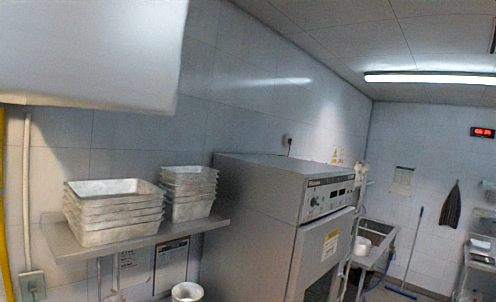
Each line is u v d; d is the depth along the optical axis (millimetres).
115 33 117
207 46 1357
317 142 2542
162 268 1349
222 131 1538
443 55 1648
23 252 843
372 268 2708
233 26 1473
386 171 3635
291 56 1969
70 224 870
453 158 3060
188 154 1374
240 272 1309
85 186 954
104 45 114
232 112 1577
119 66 121
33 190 856
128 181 1090
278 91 1909
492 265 2265
